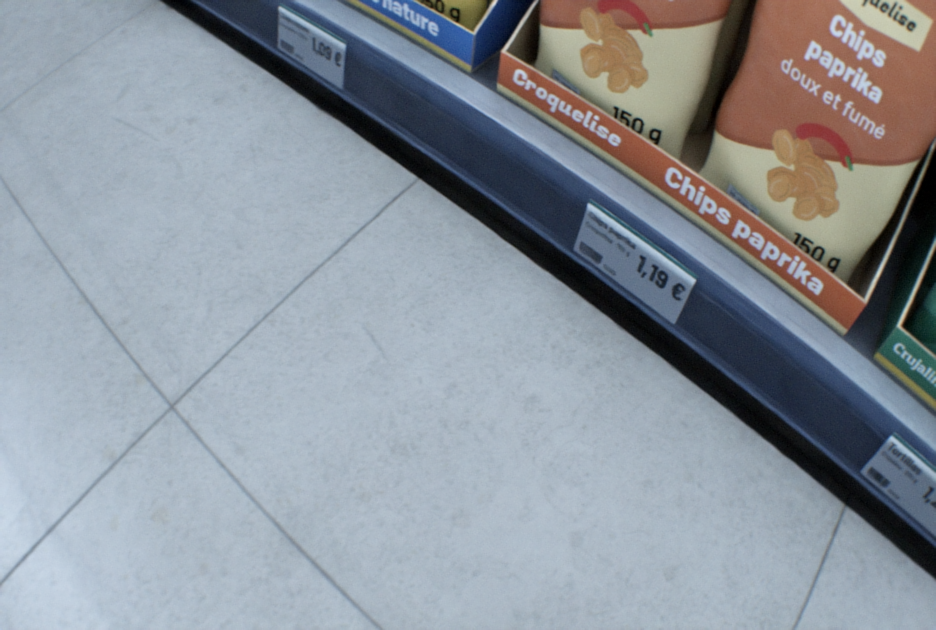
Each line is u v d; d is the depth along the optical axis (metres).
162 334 0.696
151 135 0.857
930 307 0.518
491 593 0.583
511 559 0.601
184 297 0.723
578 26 0.606
